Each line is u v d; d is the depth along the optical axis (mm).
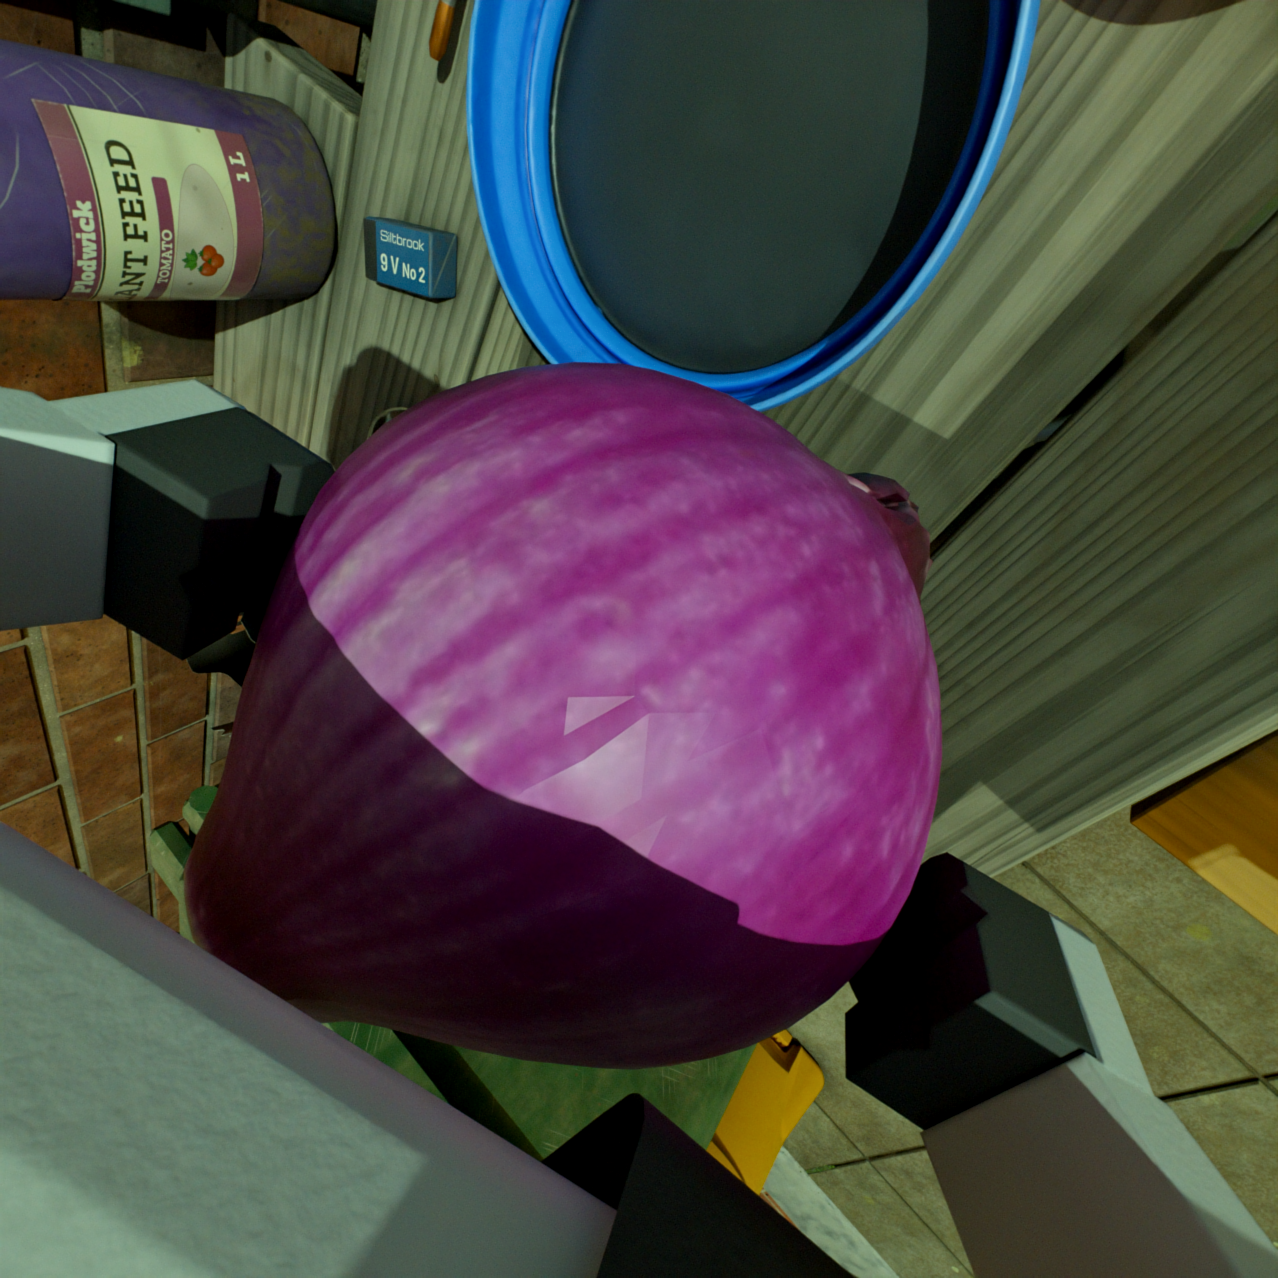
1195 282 563
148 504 55
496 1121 549
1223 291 174
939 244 177
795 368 231
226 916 61
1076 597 218
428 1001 51
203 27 361
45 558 55
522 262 271
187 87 302
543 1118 565
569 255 275
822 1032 1573
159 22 347
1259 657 197
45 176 258
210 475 55
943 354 216
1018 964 57
